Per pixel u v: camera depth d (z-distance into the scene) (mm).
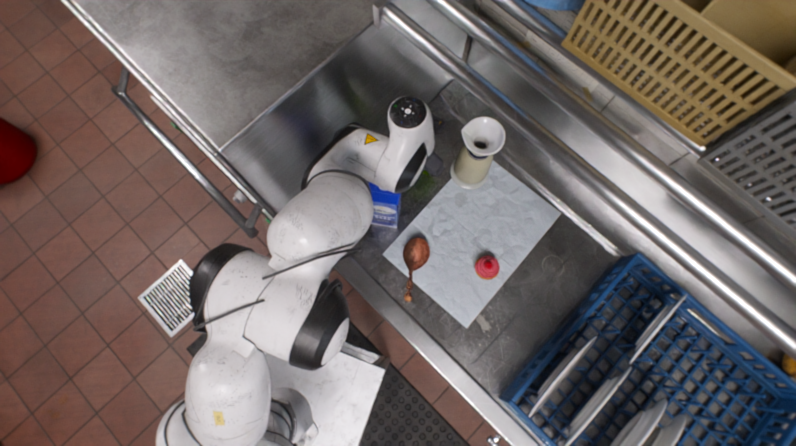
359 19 765
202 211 2118
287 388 1048
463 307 1123
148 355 1941
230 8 774
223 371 503
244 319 517
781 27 471
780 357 1065
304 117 818
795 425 952
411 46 937
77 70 2337
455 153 1238
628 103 564
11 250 2076
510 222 1181
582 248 1161
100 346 1954
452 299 1128
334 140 790
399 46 897
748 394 1020
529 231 1174
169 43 756
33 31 2407
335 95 845
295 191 1022
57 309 2000
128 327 1977
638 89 547
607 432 1041
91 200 2139
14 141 2068
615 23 573
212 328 536
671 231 504
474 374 1080
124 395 1898
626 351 1079
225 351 519
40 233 2097
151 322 1982
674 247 501
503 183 1212
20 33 2404
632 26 478
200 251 2065
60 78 2325
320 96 807
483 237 1171
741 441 1023
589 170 524
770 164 518
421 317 1118
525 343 1098
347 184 616
